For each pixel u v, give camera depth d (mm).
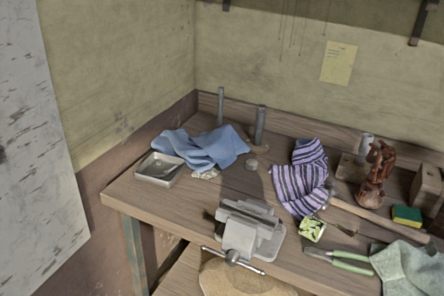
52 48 752
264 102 1336
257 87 1316
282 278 838
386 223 934
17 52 652
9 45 631
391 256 809
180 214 952
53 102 774
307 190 1053
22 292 837
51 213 866
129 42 988
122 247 1279
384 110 1149
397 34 1014
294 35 1156
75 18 786
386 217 984
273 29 1177
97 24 855
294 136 1326
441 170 1004
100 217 1101
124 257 1314
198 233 899
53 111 782
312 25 1114
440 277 736
